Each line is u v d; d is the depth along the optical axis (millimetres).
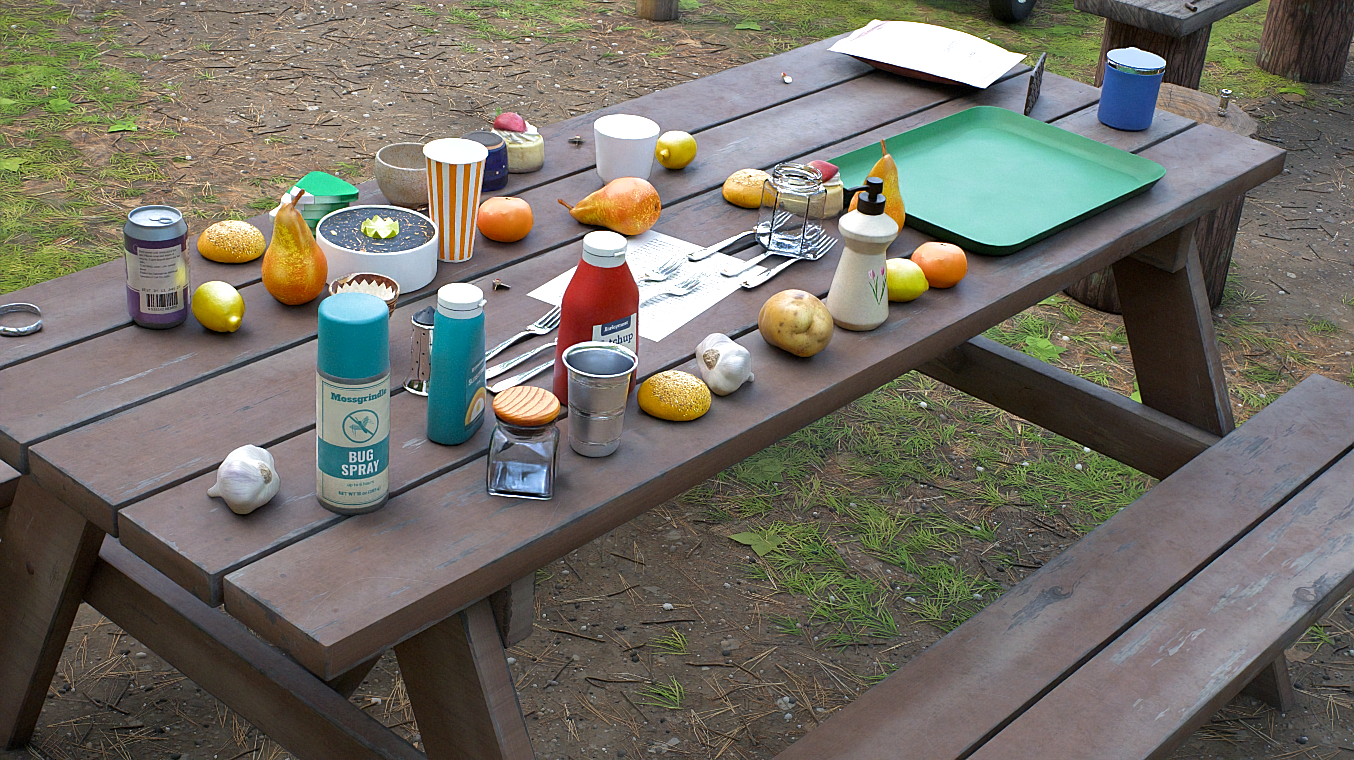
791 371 2123
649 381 2011
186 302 2084
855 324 2211
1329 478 2671
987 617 2305
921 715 2128
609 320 1971
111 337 2059
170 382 1986
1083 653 2257
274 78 4889
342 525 1781
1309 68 5554
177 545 1731
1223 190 2744
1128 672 2231
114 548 2344
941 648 2242
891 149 2711
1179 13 4500
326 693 2135
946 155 2732
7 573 2418
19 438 1866
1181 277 2795
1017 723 2130
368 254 2169
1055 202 2613
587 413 1896
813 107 2864
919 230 2495
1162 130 2905
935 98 2944
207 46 5049
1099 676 2220
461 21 5404
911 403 3662
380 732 2084
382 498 1810
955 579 3146
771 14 5703
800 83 2952
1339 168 4971
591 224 2413
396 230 2231
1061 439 3587
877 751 2067
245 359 2043
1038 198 2621
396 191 2379
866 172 2650
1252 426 2785
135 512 1771
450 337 1872
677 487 1941
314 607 1666
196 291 2078
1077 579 2394
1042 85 3040
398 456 1896
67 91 4692
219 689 2235
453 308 1865
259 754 2626
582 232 2400
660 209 2390
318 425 1771
